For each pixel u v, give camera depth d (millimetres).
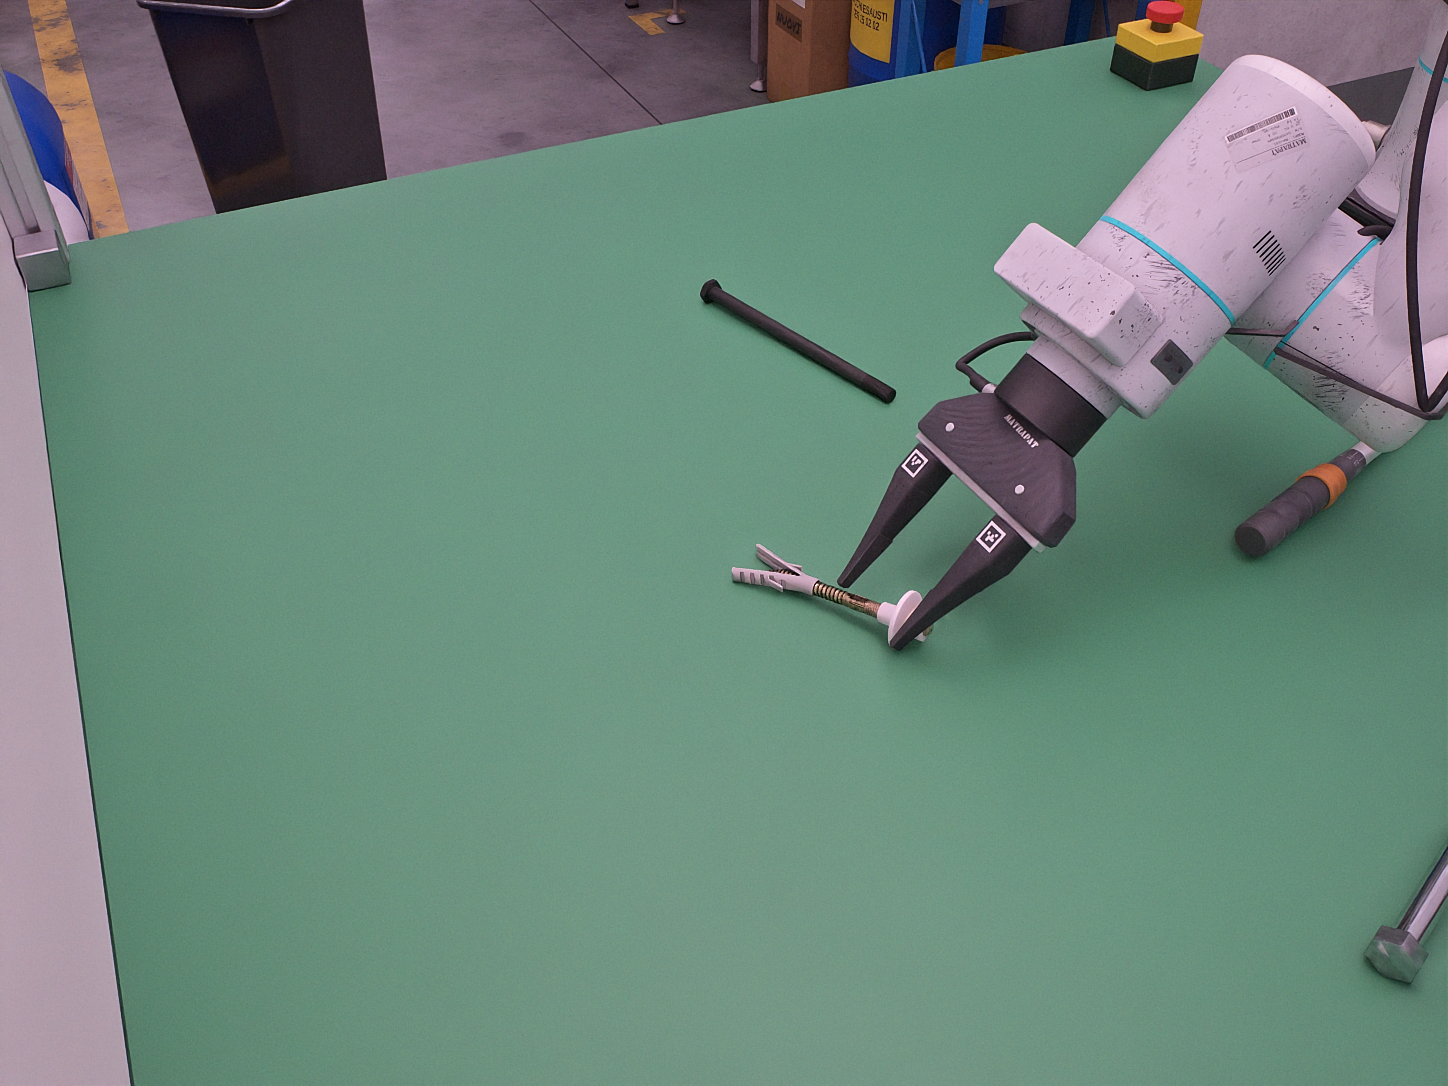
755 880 687
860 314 1106
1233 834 708
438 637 821
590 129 3071
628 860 697
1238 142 689
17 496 790
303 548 885
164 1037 622
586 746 755
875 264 1169
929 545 885
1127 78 1477
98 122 3116
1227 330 737
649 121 3103
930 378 1034
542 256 1181
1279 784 733
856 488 931
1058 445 748
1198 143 703
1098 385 736
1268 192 688
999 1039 620
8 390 879
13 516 757
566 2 3712
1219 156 693
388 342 1076
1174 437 975
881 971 647
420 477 942
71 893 608
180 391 1024
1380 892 680
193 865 695
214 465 953
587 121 3105
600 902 677
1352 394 766
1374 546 883
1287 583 856
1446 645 813
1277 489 929
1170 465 950
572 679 794
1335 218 772
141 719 771
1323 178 689
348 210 1249
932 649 812
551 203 1258
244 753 752
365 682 793
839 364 1029
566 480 939
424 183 1291
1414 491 927
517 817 718
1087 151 1341
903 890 682
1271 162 685
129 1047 618
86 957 597
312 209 1251
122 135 3061
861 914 672
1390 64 2906
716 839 707
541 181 1293
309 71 2444
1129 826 712
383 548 885
